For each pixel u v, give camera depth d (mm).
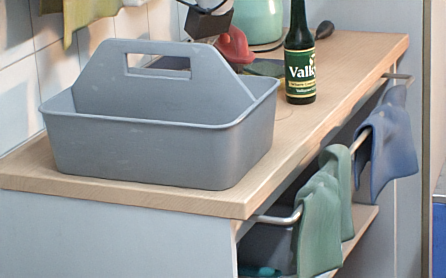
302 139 2005
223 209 1786
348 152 2093
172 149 1803
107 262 1924
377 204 2771
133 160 1843
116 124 1824
